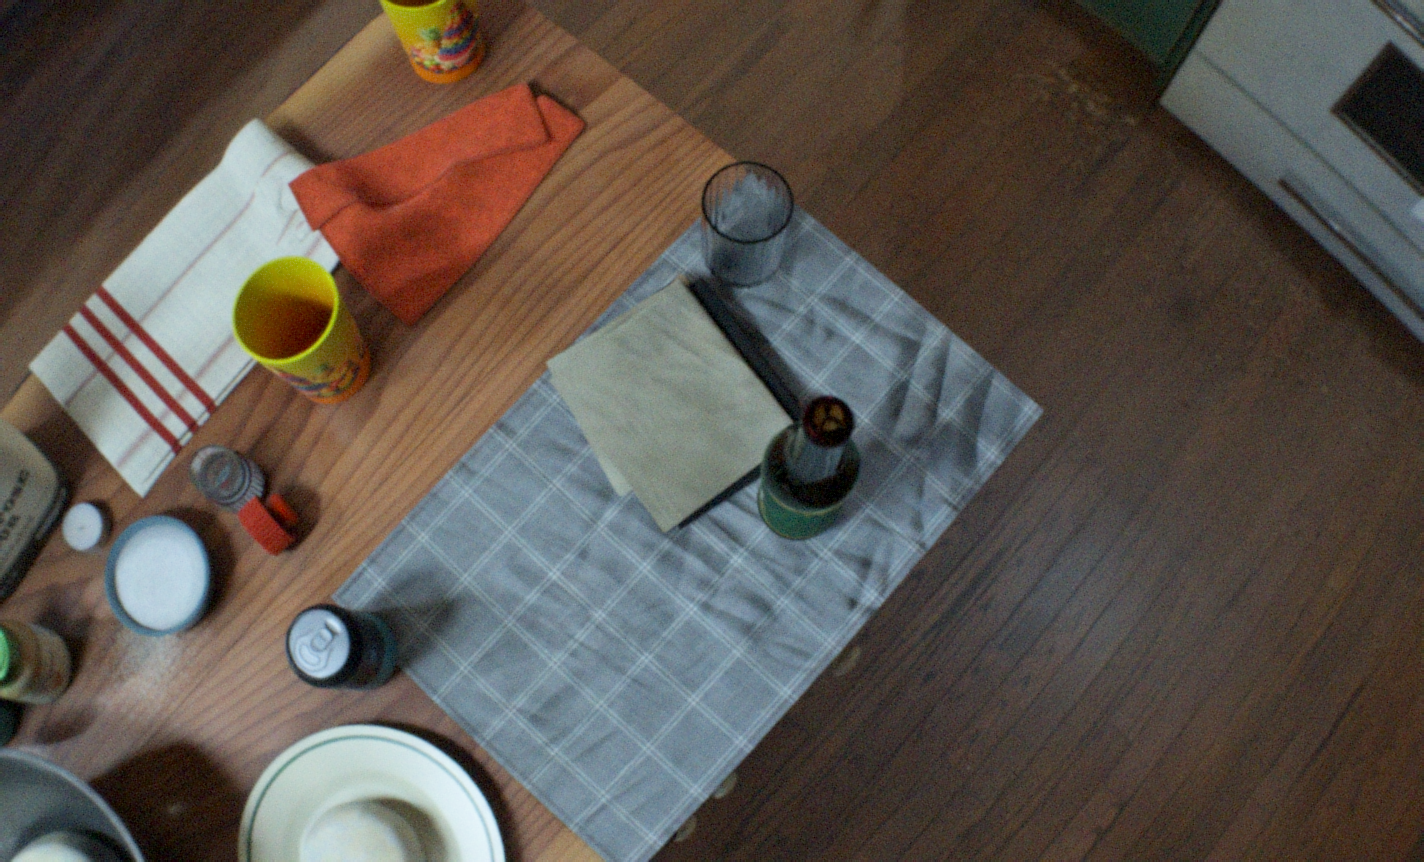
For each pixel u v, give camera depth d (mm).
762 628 872
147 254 930
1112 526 1837
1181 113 1947
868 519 892
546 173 962
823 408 675
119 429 896
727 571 882
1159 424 1880
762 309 933
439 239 946
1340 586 1810
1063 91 2036
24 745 842
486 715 855
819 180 1984
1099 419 1881
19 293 1937
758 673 863
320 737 833
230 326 921
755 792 1736
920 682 1777
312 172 928
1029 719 1762
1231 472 1860
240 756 845
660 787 842
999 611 1804
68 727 847
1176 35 1836
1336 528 1836
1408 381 1904
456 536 888
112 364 915
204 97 2033
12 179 1998
